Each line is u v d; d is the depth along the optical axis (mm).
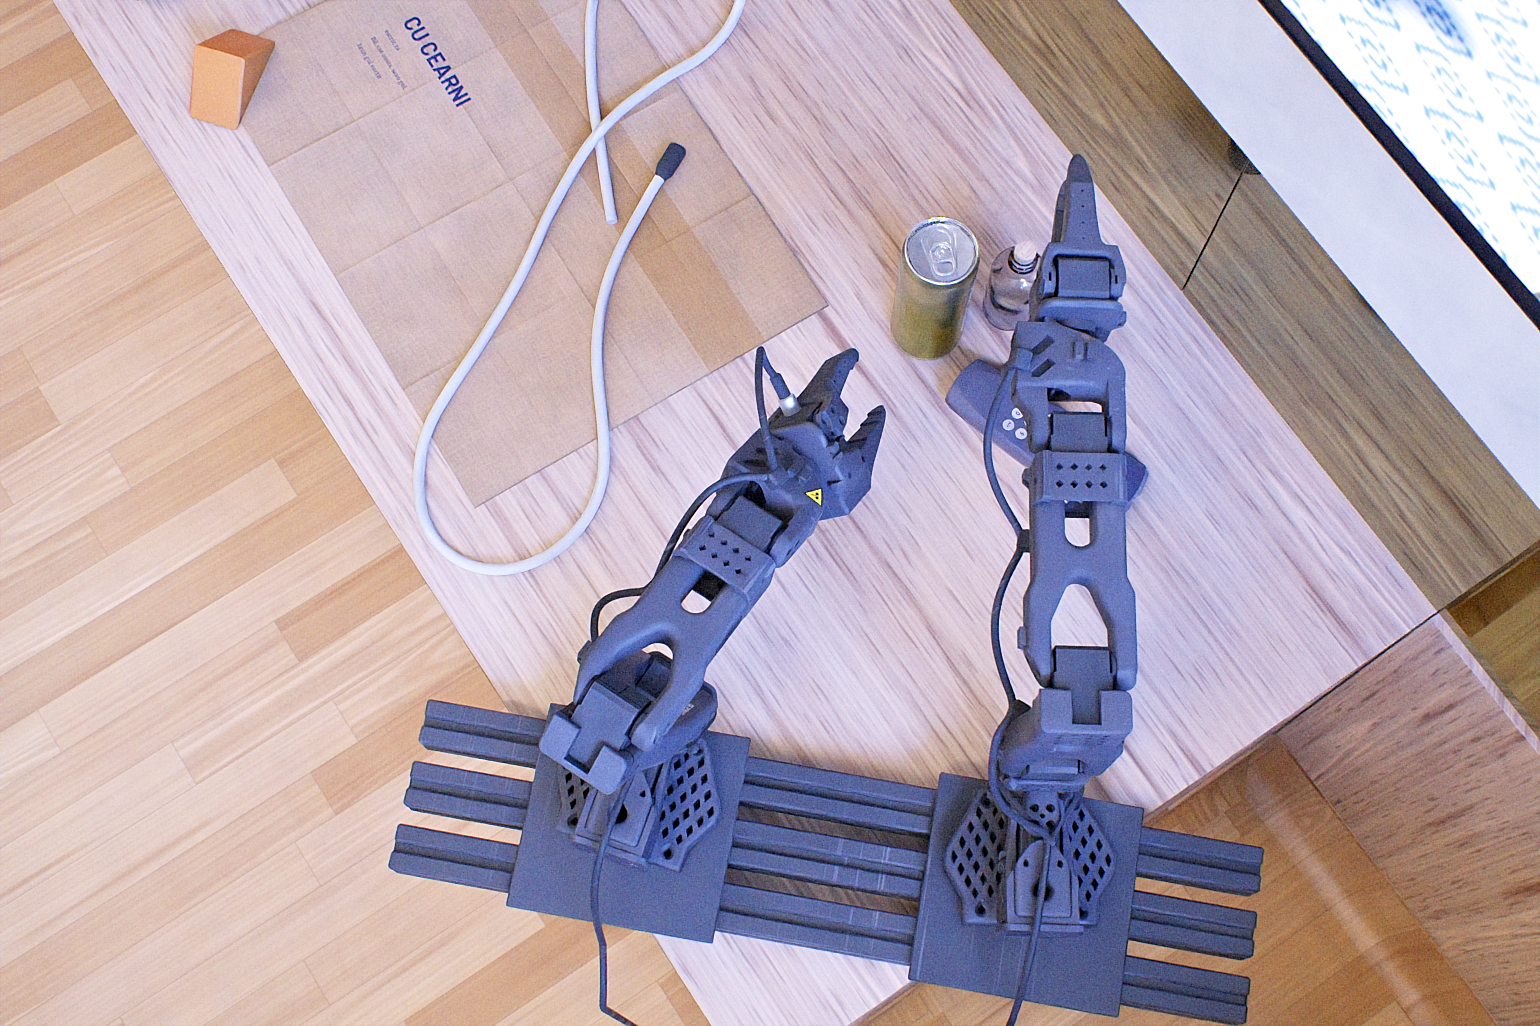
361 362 1382
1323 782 1705
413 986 1770
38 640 1864
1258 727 1310
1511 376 988
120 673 1855
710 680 1315
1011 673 1319
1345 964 1786
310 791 1823
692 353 1384
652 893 1235
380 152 1430
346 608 1878
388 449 1363
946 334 1342
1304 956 1788
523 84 1448
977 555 1344
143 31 1462
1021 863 1172
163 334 1962
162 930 1782
